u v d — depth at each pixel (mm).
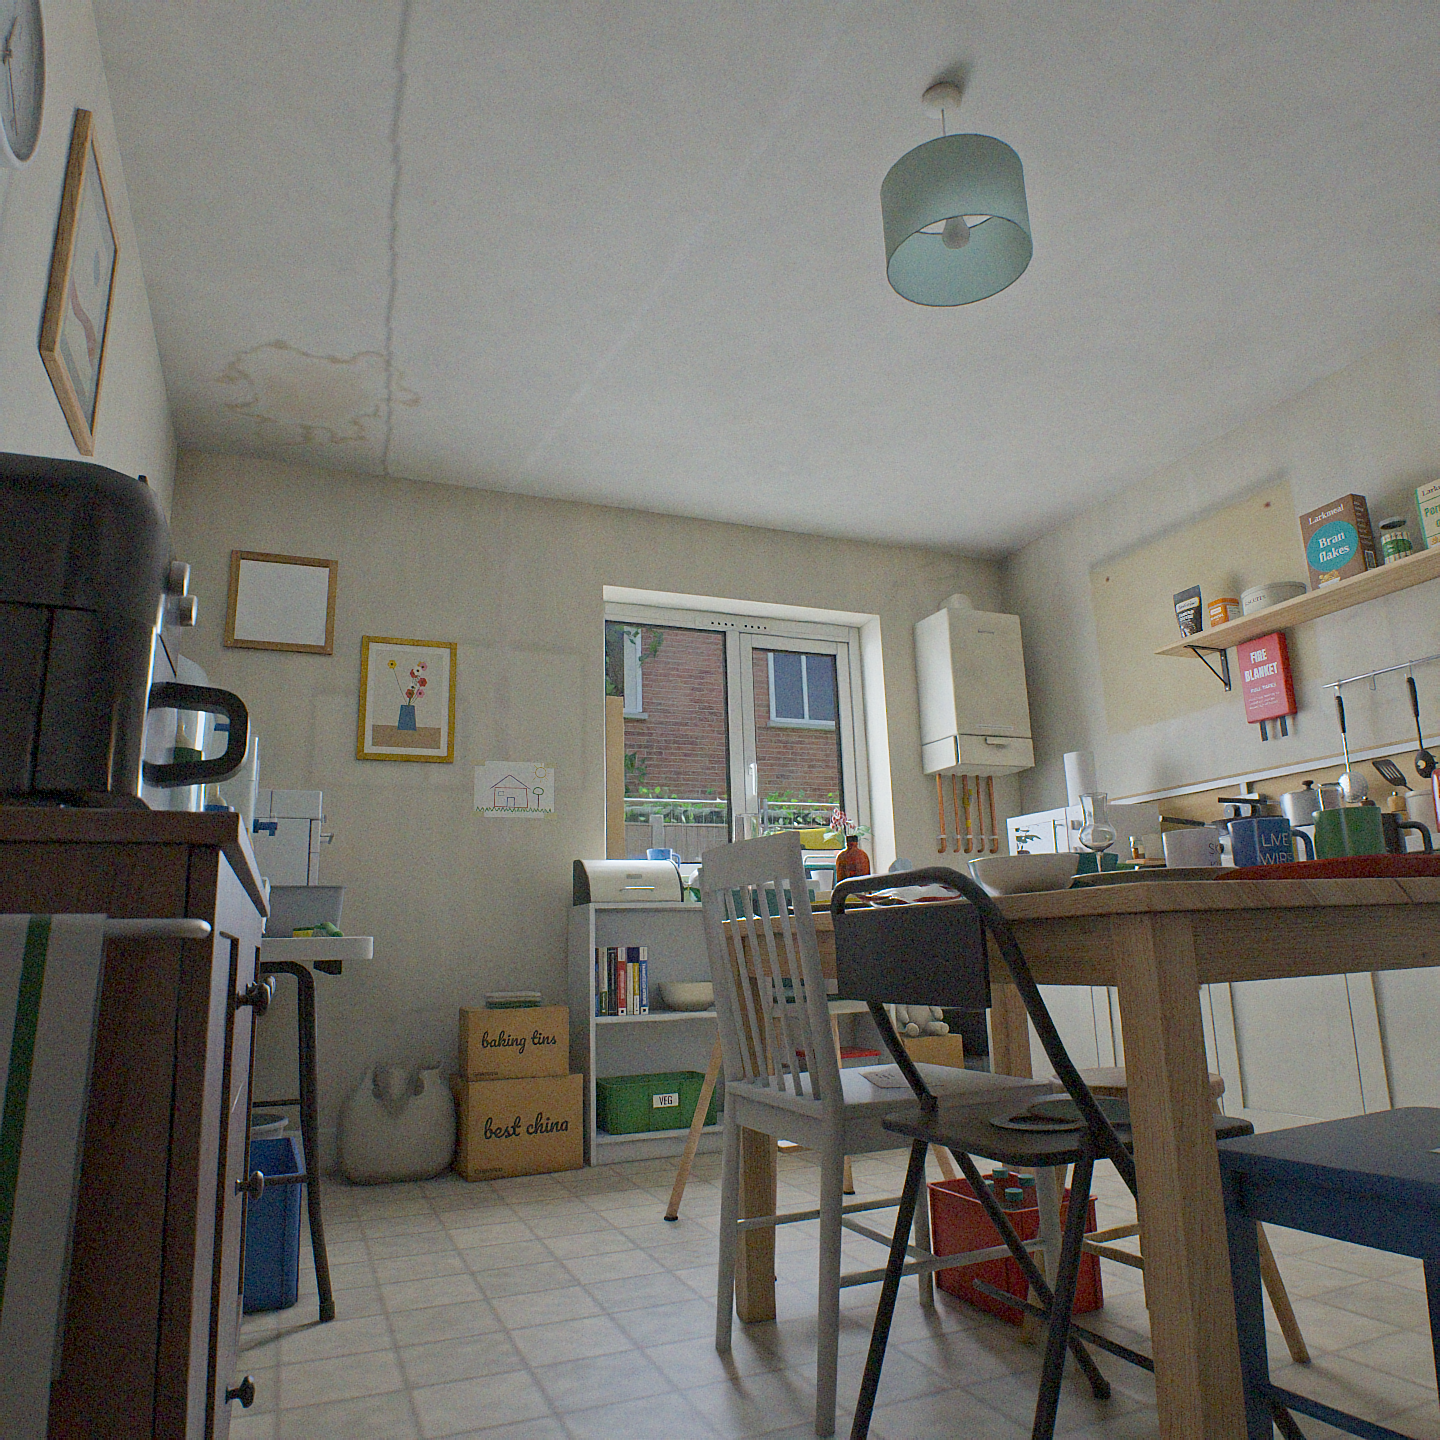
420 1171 3197
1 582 764
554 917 3798
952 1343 1768
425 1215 2767
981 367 3299
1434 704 3007
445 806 3731
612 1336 1856
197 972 679
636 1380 1659
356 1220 2726
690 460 3877
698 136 2310
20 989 581
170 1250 638
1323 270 2836
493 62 2090
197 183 2384
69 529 791
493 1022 3308
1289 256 2774
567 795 3918
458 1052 3490
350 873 3555
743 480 4059
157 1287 630
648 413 3524
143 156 2292
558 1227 2615
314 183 2404
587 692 4040
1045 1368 1101
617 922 3847
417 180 2411
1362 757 3181
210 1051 703
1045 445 3840
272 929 2531
